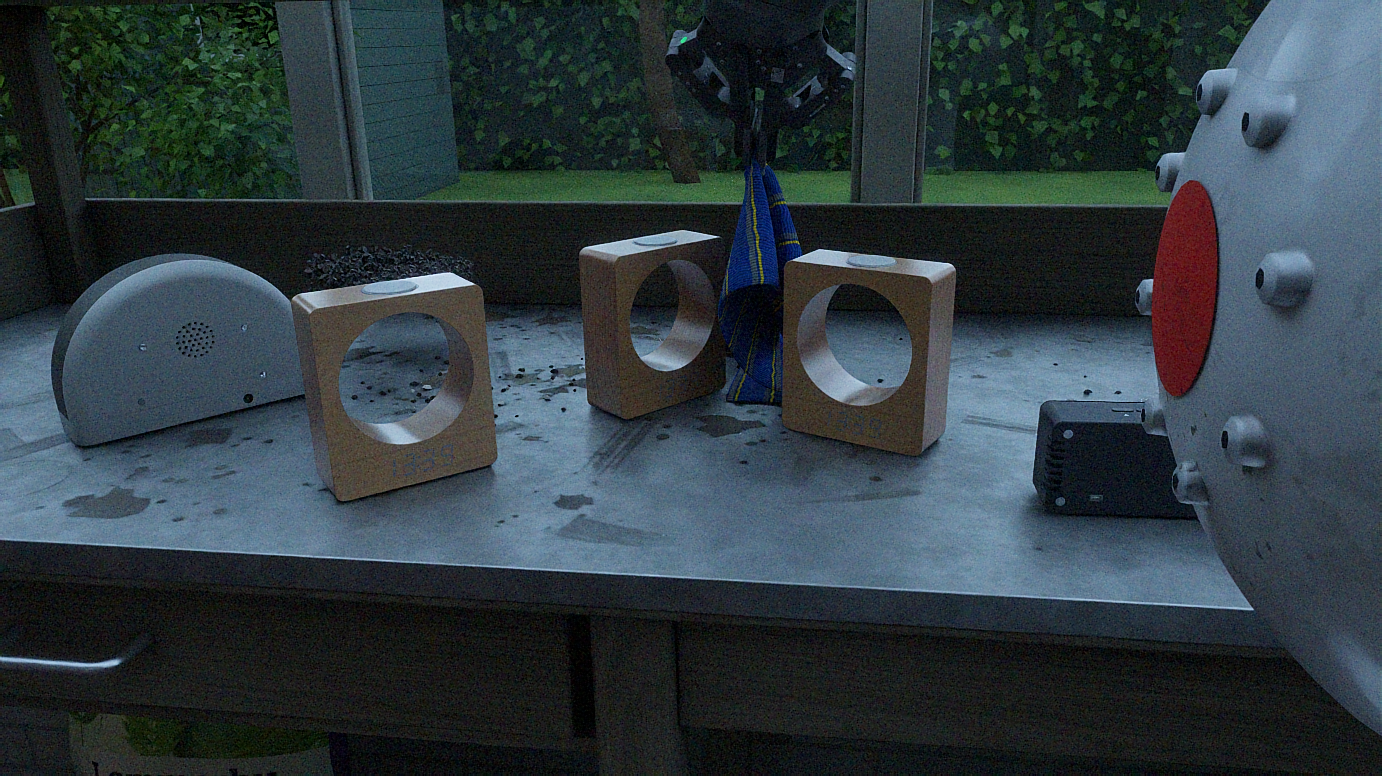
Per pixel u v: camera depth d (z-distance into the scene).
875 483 0.649
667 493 0.640
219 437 0.741
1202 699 0.569
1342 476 0.086
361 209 1.085
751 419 0.760
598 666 0.605
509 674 0.621
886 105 1.057
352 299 0.609
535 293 1.091
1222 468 0.103
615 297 0.725
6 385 0.863
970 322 1.003
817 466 0.676
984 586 0.527
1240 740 0.575
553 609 0.560
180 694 0.662
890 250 1.024
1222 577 0.532
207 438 0.739
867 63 1.046
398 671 0.632
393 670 0.632
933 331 0.660
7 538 0.595
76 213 1.111
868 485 0.647
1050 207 0.989
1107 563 0.548
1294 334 0.089
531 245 1.073
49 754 1.503
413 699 0.638
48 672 0.621
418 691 0.635
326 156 1.157
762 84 0.665
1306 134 0.089
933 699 0.593
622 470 0.675
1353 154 0.084
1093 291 1.010
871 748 1.302
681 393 0.791
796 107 0.684
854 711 0.603
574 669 0.627
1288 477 0.092
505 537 0.587
